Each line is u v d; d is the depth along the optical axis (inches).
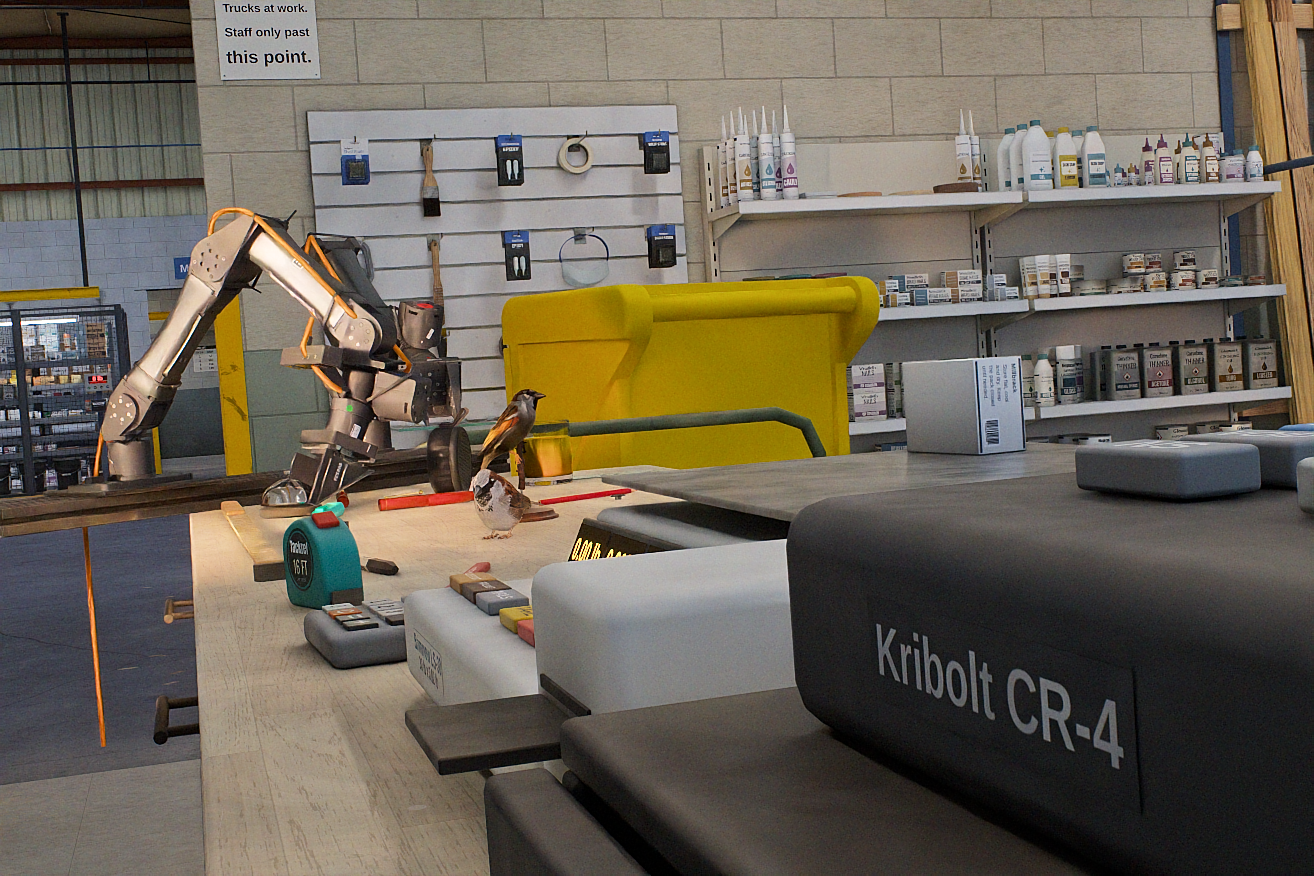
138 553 440.35
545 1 200.01
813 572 10.21
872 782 9.31
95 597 347.55
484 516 64.65
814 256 209.39
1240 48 230.19
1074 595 7.23
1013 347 218.37
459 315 197.07
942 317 215.09
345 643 37.63
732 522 29.59
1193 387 214.30
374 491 99.33
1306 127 227.14
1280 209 224.74
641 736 10.88
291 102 191.23
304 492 83.84
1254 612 6.07
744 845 8.29
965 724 8.31
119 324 706.06
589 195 201.53
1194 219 226.30
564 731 11.49
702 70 206.32
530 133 199.09
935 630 8.56
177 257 856.12
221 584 56.30
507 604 29.14
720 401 164.56
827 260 209.95
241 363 190.17
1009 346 218.18
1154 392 212.56
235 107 189.34
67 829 159.34
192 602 86.35
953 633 8.36
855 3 212.36
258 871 22.34
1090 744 7.14
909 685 8.94
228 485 92.86
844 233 210.56
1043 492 9.94
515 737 17.73
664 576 18.37
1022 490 10.17
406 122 194.54
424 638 30.46
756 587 17.53
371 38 193.81
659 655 17.09
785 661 17.52
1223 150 226.96
